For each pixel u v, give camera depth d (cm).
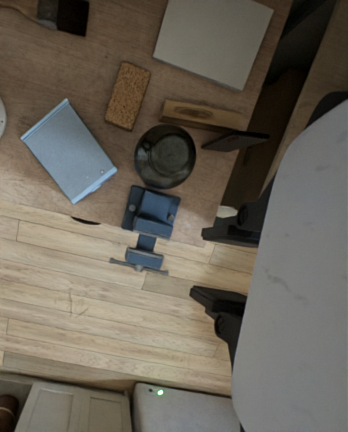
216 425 158.2
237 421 165.6
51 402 158.5
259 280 7.9
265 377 6.7
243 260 157.5
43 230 149.0
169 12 48.1
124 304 164.5
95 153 48.1
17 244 151.0
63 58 50.9
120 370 180.1
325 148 6.1
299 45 67.7
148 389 174.0
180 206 60.3
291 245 6.5
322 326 5.1
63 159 48.2
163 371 181.3
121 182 58.3
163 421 151.5
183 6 47.9
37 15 47.5
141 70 49.4
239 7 48.2
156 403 163.8
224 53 50.3
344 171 5.3
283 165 7.8
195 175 58.2
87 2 47.1
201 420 159.1
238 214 11.7
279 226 7.3
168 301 164.7
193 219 61.3
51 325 167.9
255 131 72.6
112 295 162.4
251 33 49.4
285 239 6.8
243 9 48.3
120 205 59.9
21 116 53.8
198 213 60.9
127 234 150.8
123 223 59.8
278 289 6.7
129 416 161.5
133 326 169.6
